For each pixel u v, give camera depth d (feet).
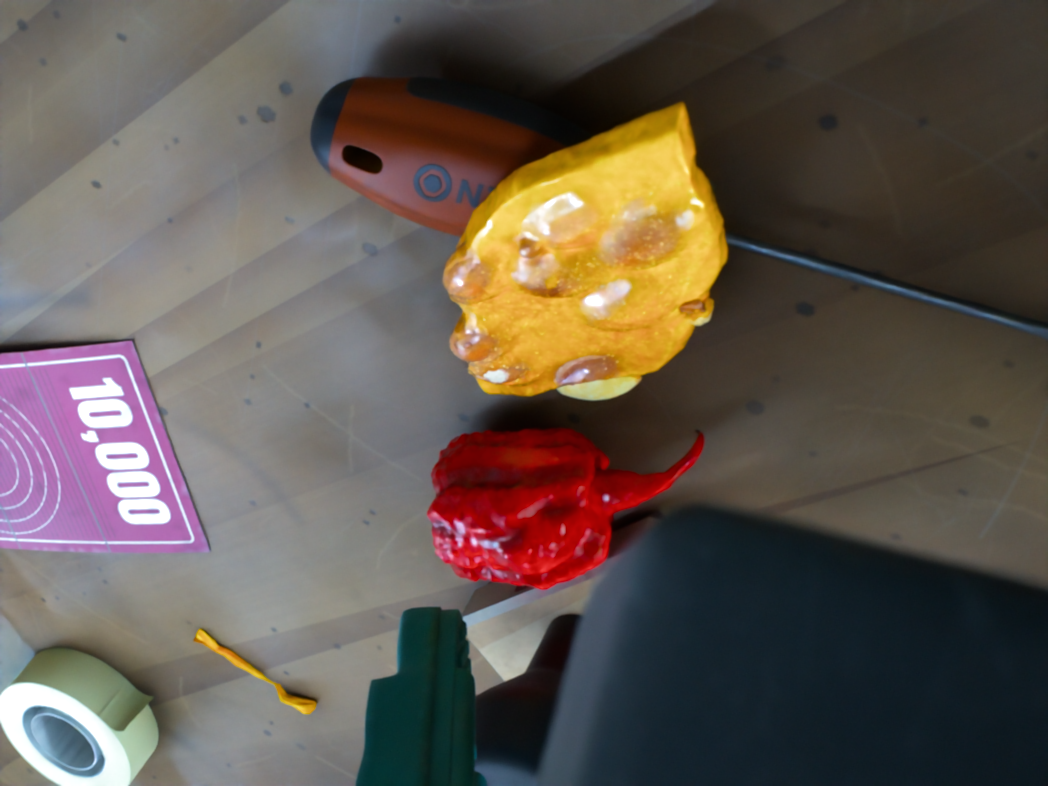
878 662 0.179
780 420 0.830
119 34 0.890
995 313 0.710
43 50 0.929
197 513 1.159
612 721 0.186
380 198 0.785
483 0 0.756
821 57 0.689
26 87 0.957
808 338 0.787
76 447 1.167
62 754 1.442
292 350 0.989
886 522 0.838
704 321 0.752
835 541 0.186
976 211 0.699
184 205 0.954
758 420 0.837
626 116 0.758
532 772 0.797
